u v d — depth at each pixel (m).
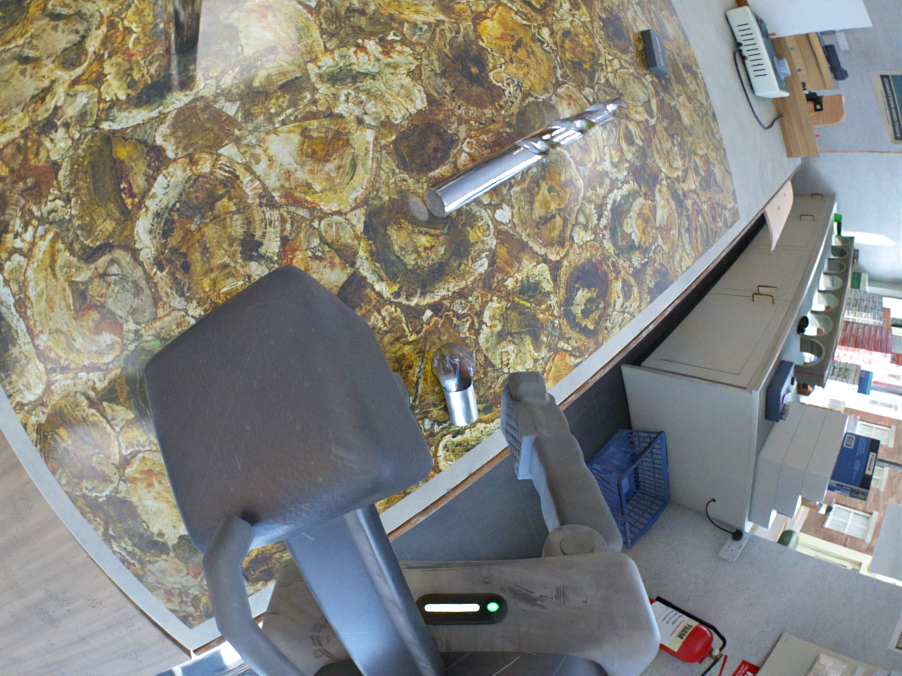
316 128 0.181
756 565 1.225
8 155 0.101
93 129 0.125
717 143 0.386
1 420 0.116
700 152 0.362
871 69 1.359
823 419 1.196
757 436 1.213
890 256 2.005
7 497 0.183
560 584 0.082
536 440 0.155
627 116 0.293
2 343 0.115
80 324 0.138
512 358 0.259
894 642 0.494
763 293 1.649
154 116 0.140
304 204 0.185
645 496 1.869
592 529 0.110
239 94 0.159
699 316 1.728
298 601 0.077
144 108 0.136
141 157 0.141
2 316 0.113
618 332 0.313
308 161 0.182
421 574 0.086
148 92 0.135
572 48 0.255
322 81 0.177
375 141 0.197
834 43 1.523
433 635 0.072
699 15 0.370
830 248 1.940
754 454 1.240
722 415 1.313
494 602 0.078
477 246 0.236
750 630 1.000
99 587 0.229
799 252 1.819
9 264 0.113
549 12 0.241
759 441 1.242
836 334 1.317
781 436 1.266
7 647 0.155
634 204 0.305
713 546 1.427
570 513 0.120
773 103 0.538
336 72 0.180
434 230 0.221
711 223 0.383
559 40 0.248
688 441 1.517
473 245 0.234
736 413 1.253
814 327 1.669
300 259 0.188
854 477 0.936
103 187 0.134
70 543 0.216
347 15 0.175
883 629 0.581
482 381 0.250
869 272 2.267
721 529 1.439
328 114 0.182
